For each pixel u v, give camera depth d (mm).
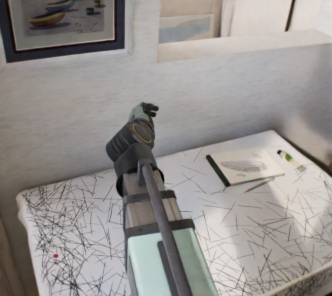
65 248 847
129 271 476
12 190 1066
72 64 934
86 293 754
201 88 1173
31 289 1350
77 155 1102
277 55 1242
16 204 1101
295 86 1376
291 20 1687
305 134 1586
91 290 761
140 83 1059
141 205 519
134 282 434
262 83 1286
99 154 1138
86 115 1038
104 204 975
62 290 755
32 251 847
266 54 1217
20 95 917
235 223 945
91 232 892
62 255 830
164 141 1231
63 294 747
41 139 1015
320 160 1771
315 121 1565
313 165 1175
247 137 1287
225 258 851
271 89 1325
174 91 1131
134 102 1088
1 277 1218
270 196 1039
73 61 909
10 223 1131
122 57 987
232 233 917
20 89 908
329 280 893
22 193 988
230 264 838
